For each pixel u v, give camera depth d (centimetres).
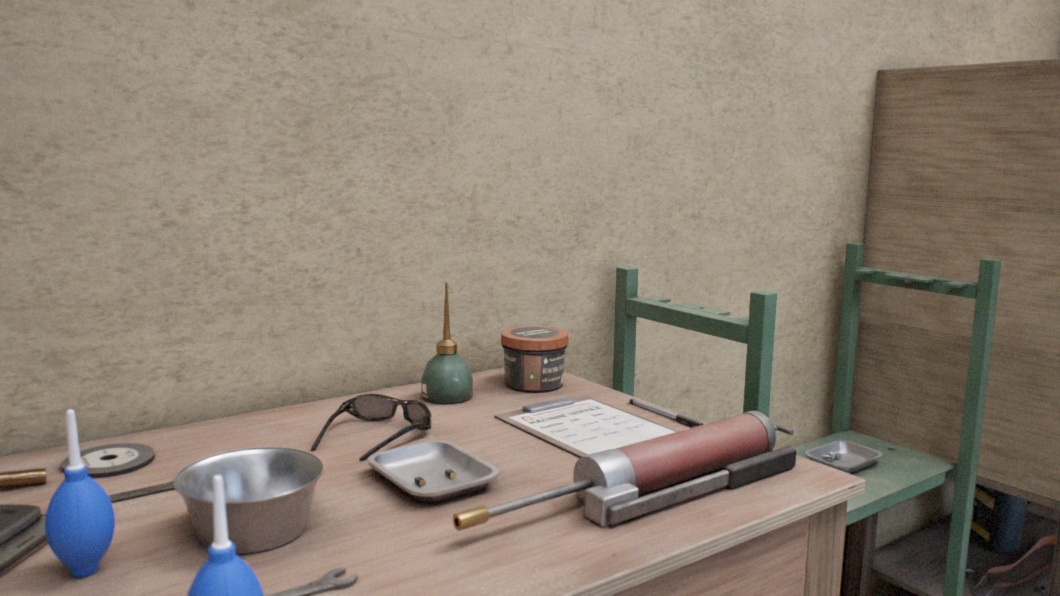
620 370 158.1
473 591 73.9
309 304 125.1
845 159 198.1
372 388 133.6
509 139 141.5
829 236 199.1
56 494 73.5
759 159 179.9
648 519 88.5
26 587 73.7
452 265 138.8
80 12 102.0
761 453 103.8
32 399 105.5
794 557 95.7
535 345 130.1
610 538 84.1
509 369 133.3
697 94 165.9
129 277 109.9
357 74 123.9
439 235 136.4
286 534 81.3
